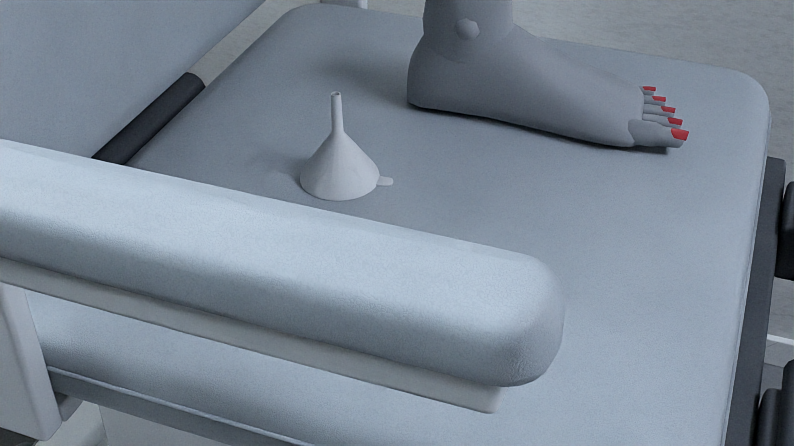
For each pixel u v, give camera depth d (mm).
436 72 847
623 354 644
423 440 600
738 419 691
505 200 772
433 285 422
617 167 811
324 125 861
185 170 812
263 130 858
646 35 1229
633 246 732
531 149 829
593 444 588
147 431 881
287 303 439
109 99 772
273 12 1399
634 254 724
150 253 454
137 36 796
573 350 645
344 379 631
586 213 761
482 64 833
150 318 491
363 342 436
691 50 1219
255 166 812
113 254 461
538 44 841
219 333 479
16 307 629
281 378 634
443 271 426
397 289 423
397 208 764
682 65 961
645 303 683
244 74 946
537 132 850
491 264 431
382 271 429
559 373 630
